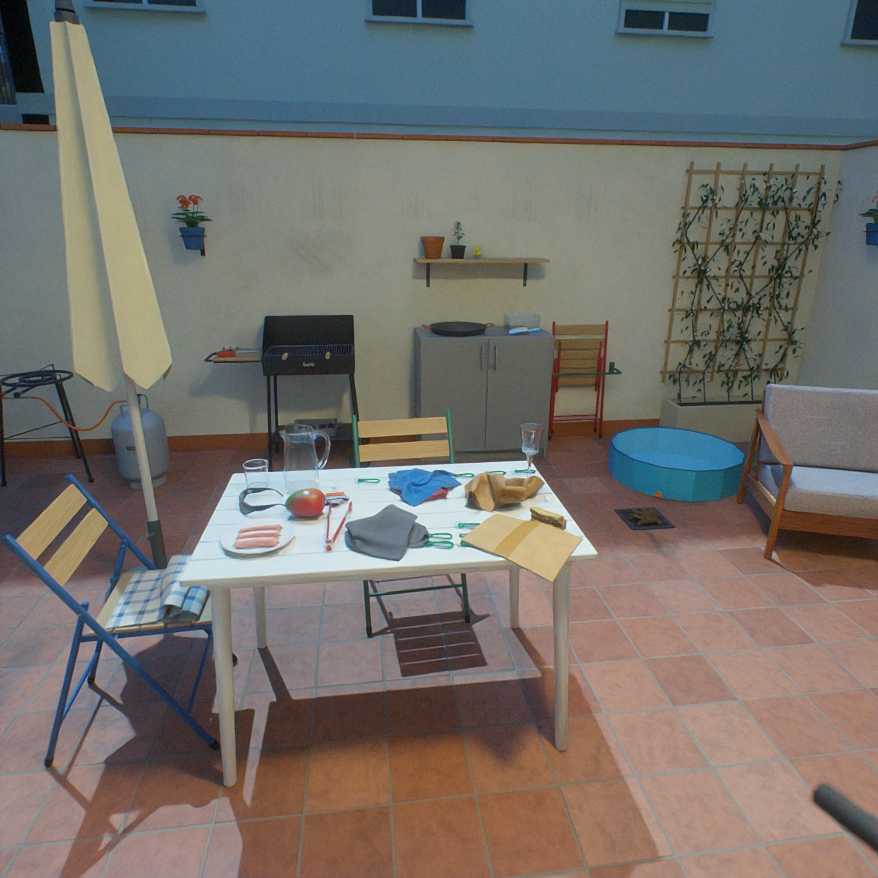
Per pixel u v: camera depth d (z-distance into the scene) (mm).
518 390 4089
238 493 1994
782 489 2873
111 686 2152
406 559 1605
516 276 4292
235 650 2338
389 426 2582
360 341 4299
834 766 1849
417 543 1673
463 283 4259
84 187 2082
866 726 1998
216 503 3571
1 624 2481
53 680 2179
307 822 1666
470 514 1858
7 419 4157
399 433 2584
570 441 4640
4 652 2319
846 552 3072
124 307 2205
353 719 2015
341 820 1672
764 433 3111
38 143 3649
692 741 1937
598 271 4357
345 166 3912
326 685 2163
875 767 1848
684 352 4654
